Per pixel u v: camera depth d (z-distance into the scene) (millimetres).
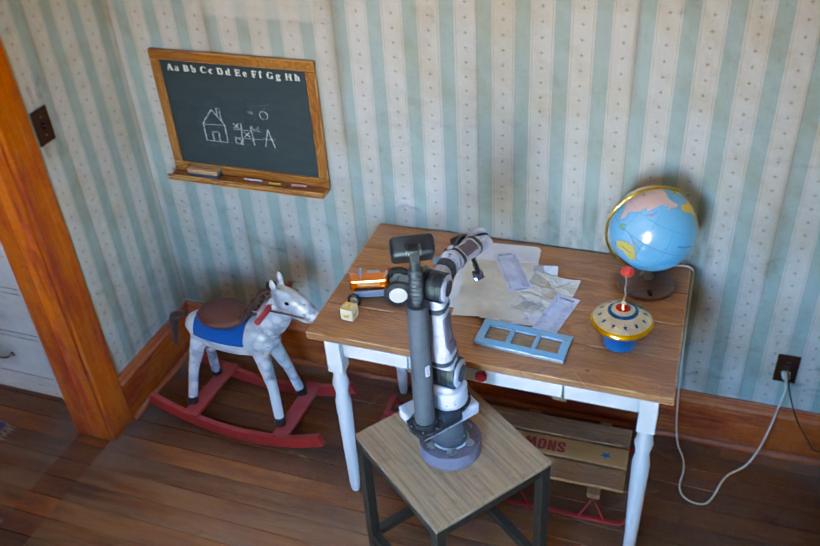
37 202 2629
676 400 2964
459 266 2014
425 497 2197
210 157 3044
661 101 2398
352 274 2561
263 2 2633
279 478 2996
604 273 2643
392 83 2646
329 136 2838
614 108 2455
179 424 3243
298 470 3021
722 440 3002
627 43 2336
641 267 2434
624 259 2455
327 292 3252
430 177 2799
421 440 2123
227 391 3380
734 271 2628
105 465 3092
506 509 2831
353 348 2542
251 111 2869
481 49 2486
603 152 2545
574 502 2839
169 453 3123
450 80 2575
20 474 3079
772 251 2548
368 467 2452
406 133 2733
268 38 2700
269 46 2716
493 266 2699
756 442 2957
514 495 2877
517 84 2511
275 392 3046
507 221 2798
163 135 3074
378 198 2918
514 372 2309
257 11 2655
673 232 2344
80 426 3205
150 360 3333
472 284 2628
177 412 3204
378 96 2689
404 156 2785
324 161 2878
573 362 2315
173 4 2744
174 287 3454
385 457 2317
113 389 3132
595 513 2798
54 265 2741
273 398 3054
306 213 3062
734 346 2785
